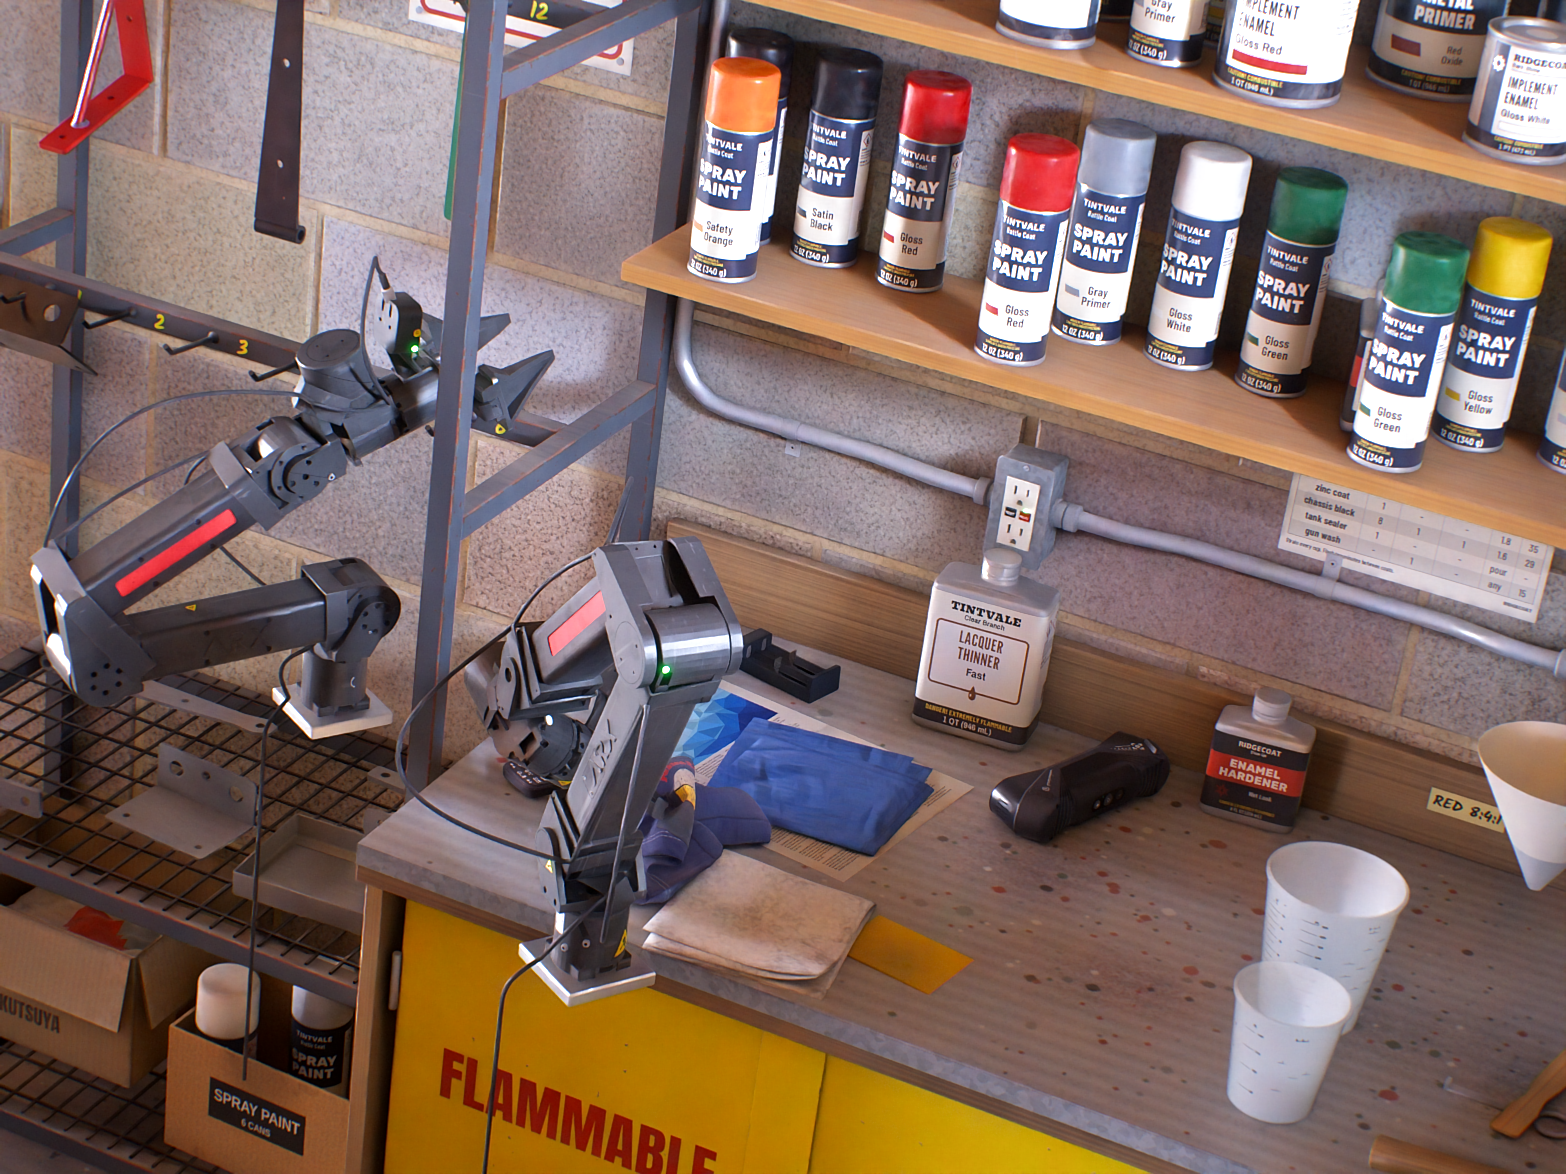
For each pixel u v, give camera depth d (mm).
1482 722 2960
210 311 3422
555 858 2553
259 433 2827
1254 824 2996
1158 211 2915
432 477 2816
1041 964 2738
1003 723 3062
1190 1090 2593
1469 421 2765
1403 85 2648
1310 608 2993
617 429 3117
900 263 2954
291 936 3703
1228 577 3018
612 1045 2788
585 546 3323
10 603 3701
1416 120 2585
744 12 3020
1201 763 3080
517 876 2763
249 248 3370
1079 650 3094
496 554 3376
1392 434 2697
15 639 3718
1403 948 2835
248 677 3586
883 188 3026
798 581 3202
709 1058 2746
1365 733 3008
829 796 2946
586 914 2579
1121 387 2813
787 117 3041
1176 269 2834
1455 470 2734
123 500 3573
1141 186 2838
